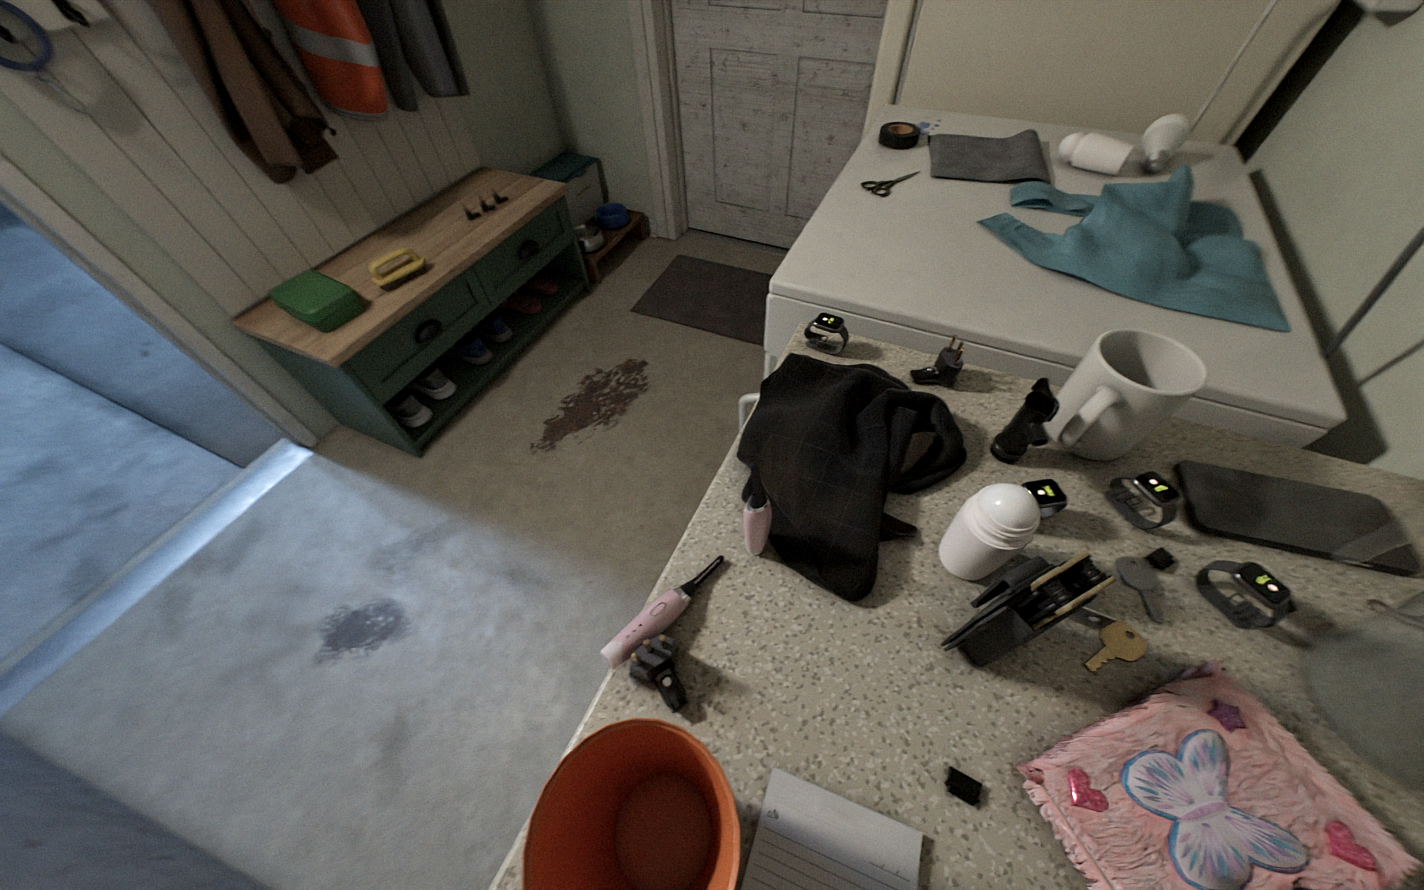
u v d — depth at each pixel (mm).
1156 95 863
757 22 1702
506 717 1142
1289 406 475
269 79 1138
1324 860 257
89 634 1286
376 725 1139
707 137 2074
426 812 1036
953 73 957
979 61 928
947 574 389
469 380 1755
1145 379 438
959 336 568
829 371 512
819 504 405
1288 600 364
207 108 1176
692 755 247
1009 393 505
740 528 419
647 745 261
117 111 1055
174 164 1156
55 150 1005
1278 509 405
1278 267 607
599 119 2101
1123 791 278
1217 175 756
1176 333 539
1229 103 833
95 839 883
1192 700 303
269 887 970
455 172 1809
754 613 374
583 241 2093
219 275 1294
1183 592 375
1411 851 280
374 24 1374
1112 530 408
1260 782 276
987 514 327
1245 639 353
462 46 1696
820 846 285
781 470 427
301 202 1407
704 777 259
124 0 1017
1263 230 659
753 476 322
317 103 1368
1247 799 272
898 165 809
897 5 918
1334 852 258
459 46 1686
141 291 1175
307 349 1270
